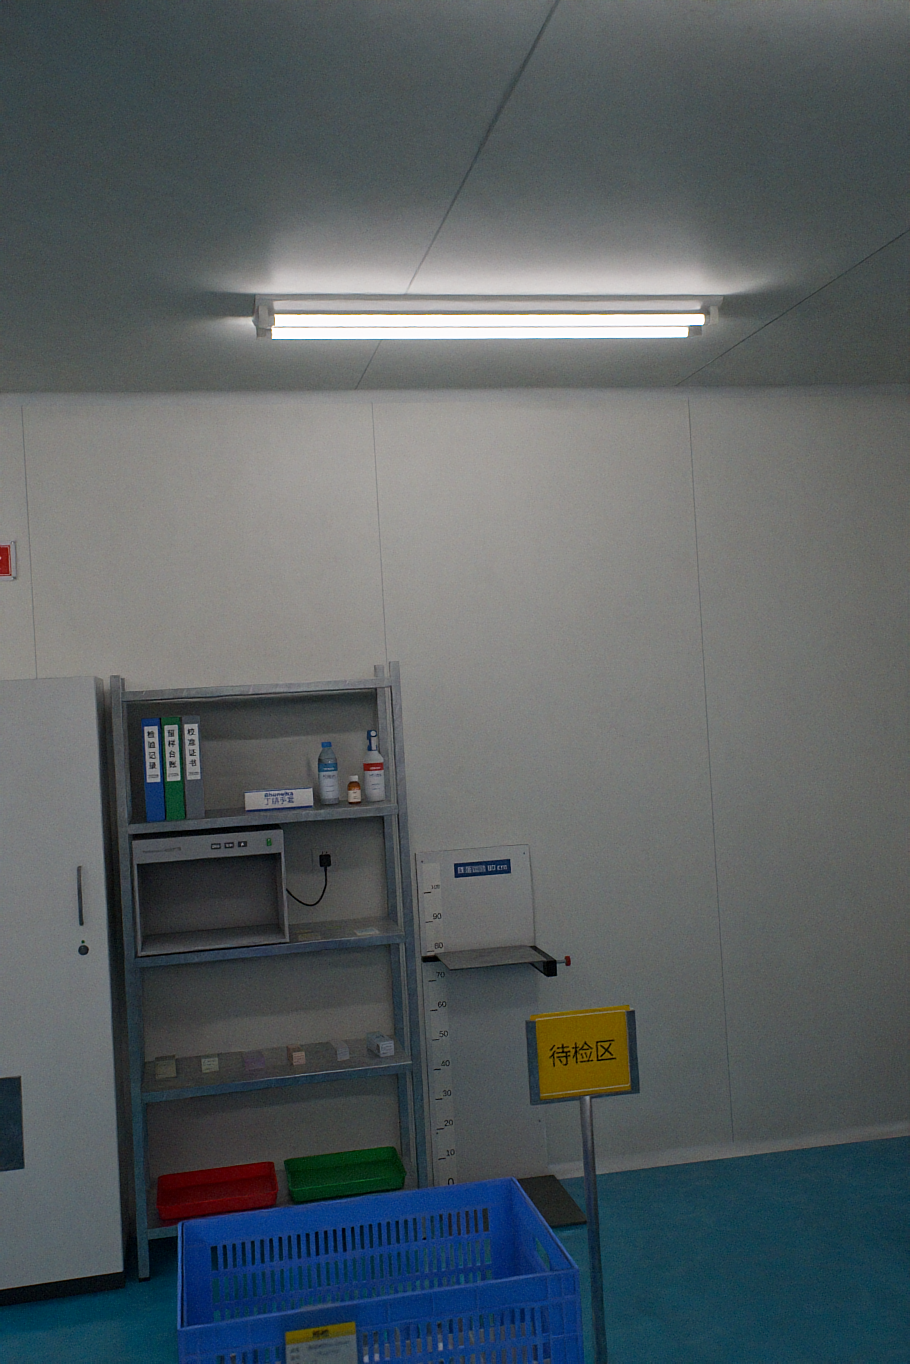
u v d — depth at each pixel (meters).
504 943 4.667
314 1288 2.466
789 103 2.520
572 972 4.737
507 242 3.191
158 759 4.136
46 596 4.420
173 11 2.067
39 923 3.942
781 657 4.920
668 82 2.401
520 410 4.750
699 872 4.838
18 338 3.773
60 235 2.988
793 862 4.910
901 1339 3.447
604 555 4.798
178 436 4.516
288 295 3.497
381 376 4.436
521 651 4.730
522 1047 4.671
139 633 4.475
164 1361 3.545
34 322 3.629
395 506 4.654
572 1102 4.726
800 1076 4.894
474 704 4.692
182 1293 2.134
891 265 3.558
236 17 2.094
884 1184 4.473
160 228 2.976
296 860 4.558
